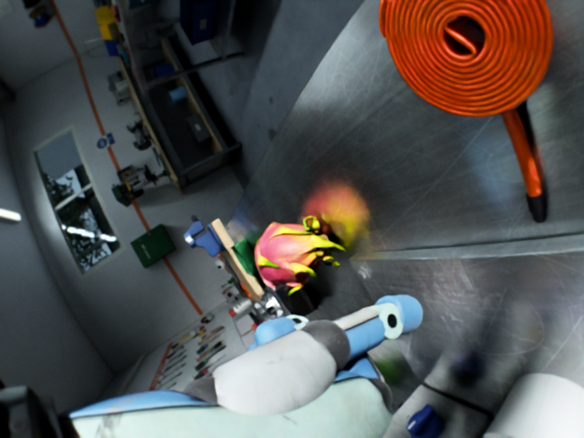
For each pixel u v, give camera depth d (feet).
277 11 3.851
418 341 0.654
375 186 0.536
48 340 5.058
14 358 3.340
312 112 0.565
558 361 0.280
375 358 1.179
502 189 0.304
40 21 4.571
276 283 0.906
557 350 0.277
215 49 5.290
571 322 0.243
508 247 0.317
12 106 6.382
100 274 8.005
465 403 0.602
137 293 8.558
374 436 0.172
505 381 0.415
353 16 0.330
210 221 10.168
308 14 3.410
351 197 0.631
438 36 0.189
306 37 3.781
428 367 0.684
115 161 8.716
